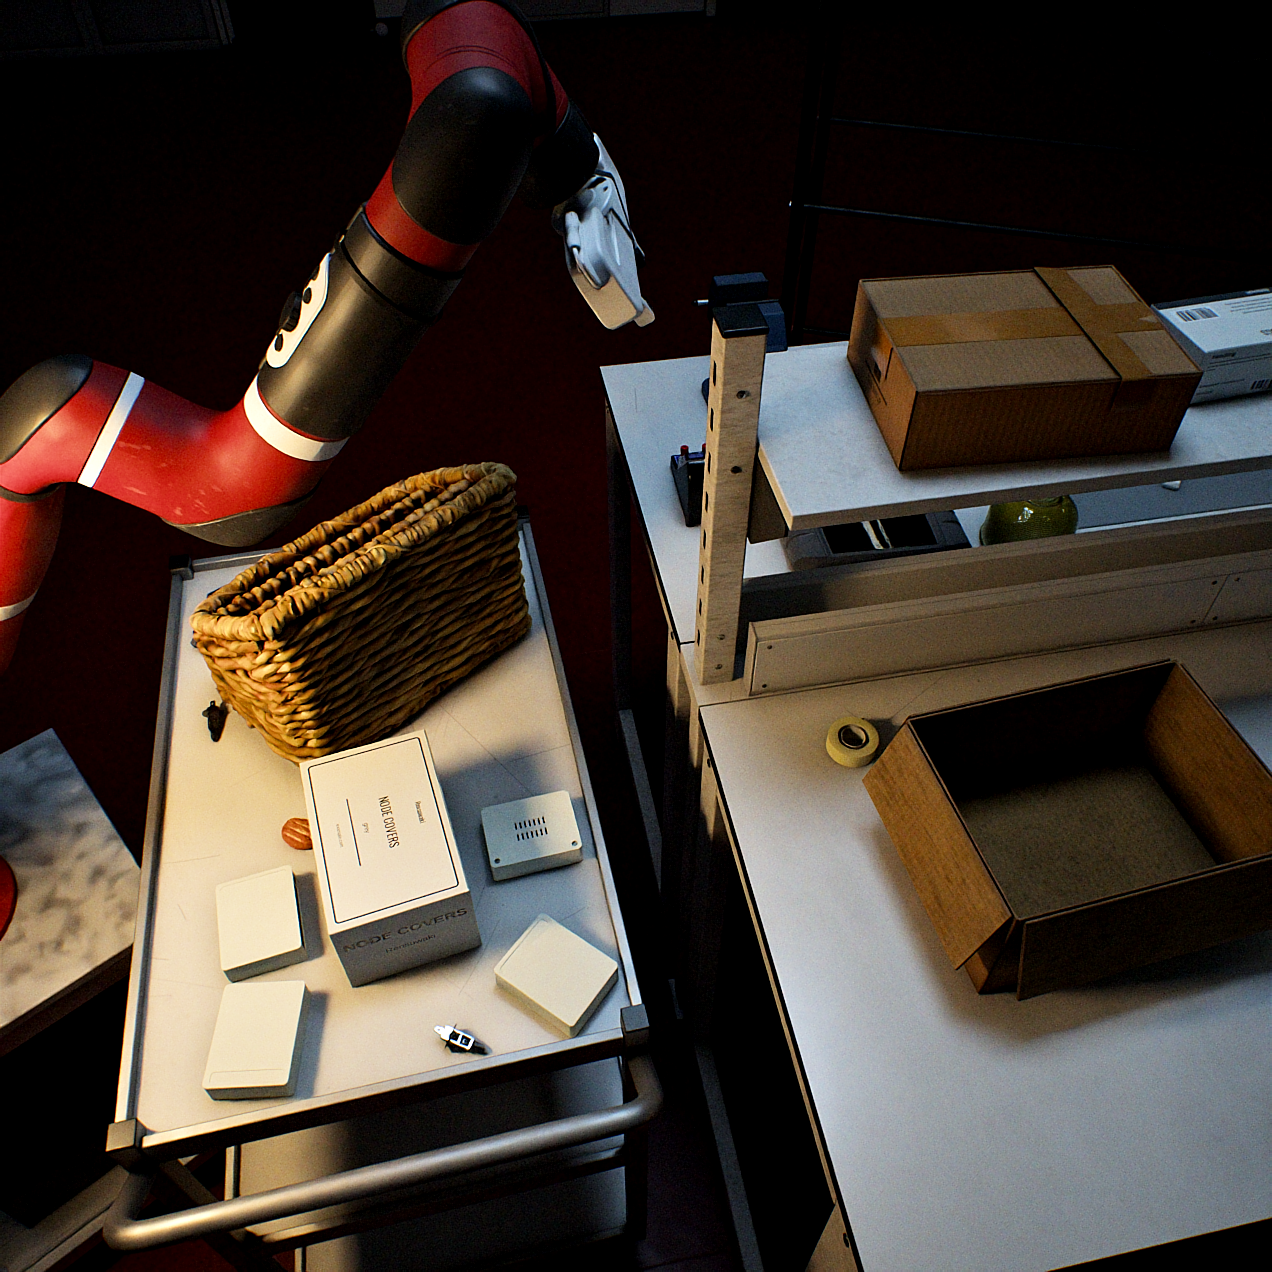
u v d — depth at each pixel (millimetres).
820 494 942
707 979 1557
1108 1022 967
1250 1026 966
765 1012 1889
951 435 940
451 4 758
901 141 4440
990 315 987
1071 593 1206
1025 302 1006
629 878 2070
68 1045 1590
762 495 1005
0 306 3492
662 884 1822
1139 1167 883
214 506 912
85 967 1210
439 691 1273
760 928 1040
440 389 3190
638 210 3995
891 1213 858
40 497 918
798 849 1088
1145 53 5166
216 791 1190
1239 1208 863
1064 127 4552
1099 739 1153
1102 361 938
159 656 2453
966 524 1434
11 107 4609
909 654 1225
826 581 1214
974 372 924
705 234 3870
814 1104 917
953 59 5091
